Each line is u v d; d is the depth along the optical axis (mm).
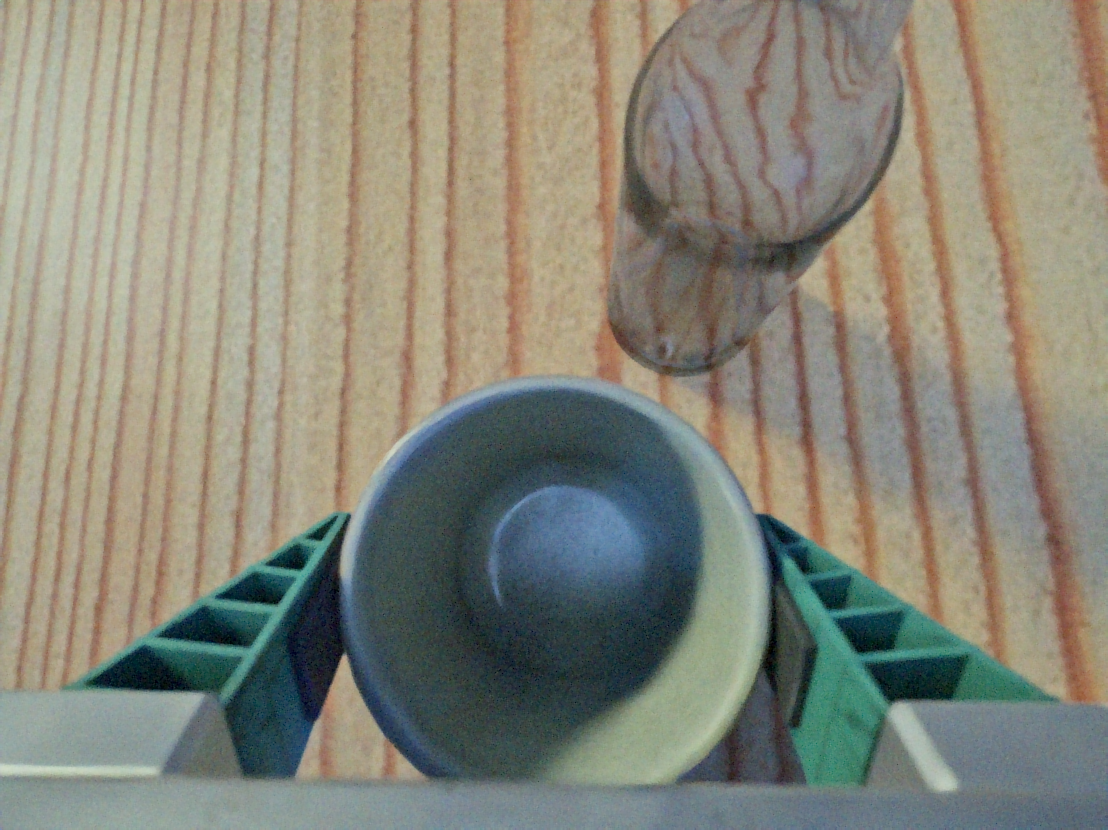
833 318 204
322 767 191
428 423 107
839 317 204
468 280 216
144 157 235
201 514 209
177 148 235
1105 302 198
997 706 66
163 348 221
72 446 217
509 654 177
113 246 230
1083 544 186
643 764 100
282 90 236
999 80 214
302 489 207
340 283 220
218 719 69
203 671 83
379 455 207
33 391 222
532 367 209
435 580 154
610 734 120
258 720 81
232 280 223
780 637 96
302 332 218
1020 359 197
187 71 241
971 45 217
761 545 99
